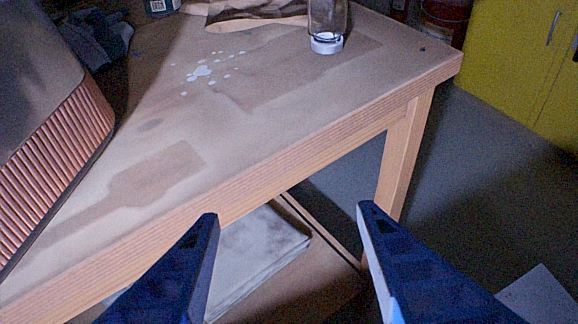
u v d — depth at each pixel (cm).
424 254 9.9
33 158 27.2
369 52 50.6
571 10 119.9
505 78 158.8
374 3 261.4
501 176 148.5
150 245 33.1
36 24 25.6
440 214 136.6
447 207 138.7
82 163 32.6
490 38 155.4
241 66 48.9
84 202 33.5
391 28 55.7
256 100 43.5
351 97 43.4
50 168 29.0
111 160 37.3
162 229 32.9
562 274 115.7
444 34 186.7
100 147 35.5
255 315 90.1
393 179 66.9
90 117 33.3
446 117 175.6
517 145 161.1
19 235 26.4
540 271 47.3
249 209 45.0
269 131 39.6
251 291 93.1
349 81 45.7
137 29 59.1
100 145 35.5
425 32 194.3
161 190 34.3
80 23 54.4
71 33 50.0
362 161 156.7
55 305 29.3
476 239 128.2
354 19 58.1
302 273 97.9
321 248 103.0
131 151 38.2
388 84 45.1
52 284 27.9
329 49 49.7
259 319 89.3
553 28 126.0
